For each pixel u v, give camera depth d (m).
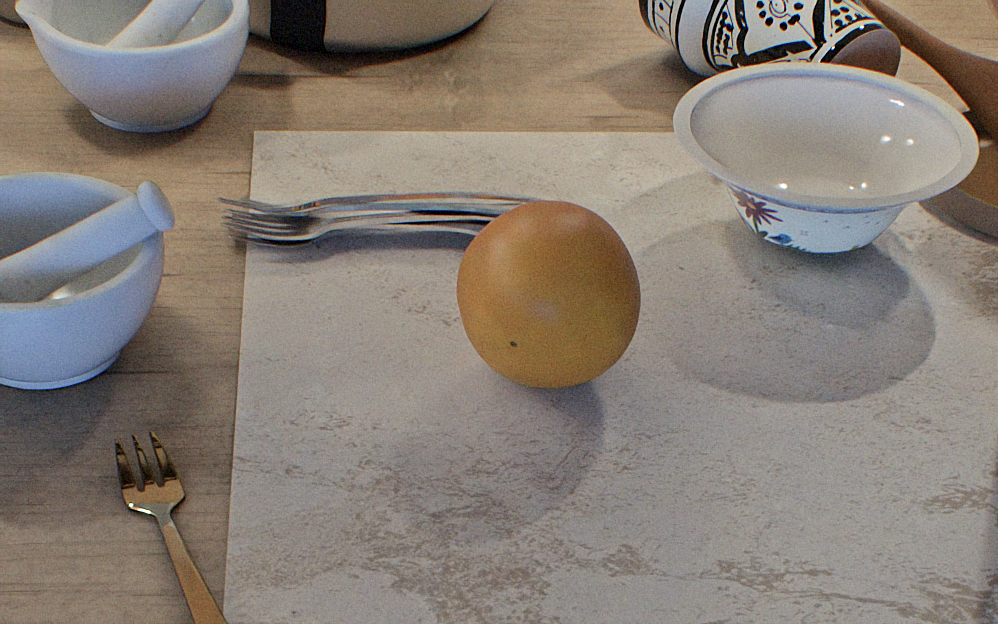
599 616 0.588
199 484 0.629
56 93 0.831
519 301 0.628
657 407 0.674
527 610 0.588
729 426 0.668
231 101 0.834
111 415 0.656
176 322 0.701
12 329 0.620
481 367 0.687
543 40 0.898
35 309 0.617
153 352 0.686
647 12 0.856
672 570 0.607
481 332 0.646
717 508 0.632
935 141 0.750
